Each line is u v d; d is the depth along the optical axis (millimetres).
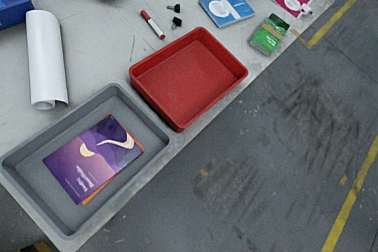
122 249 1237
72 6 732
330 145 1876
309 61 2206
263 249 1425
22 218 1178
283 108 1898
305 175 1706
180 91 708
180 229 1348
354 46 2481
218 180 1521
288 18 993
